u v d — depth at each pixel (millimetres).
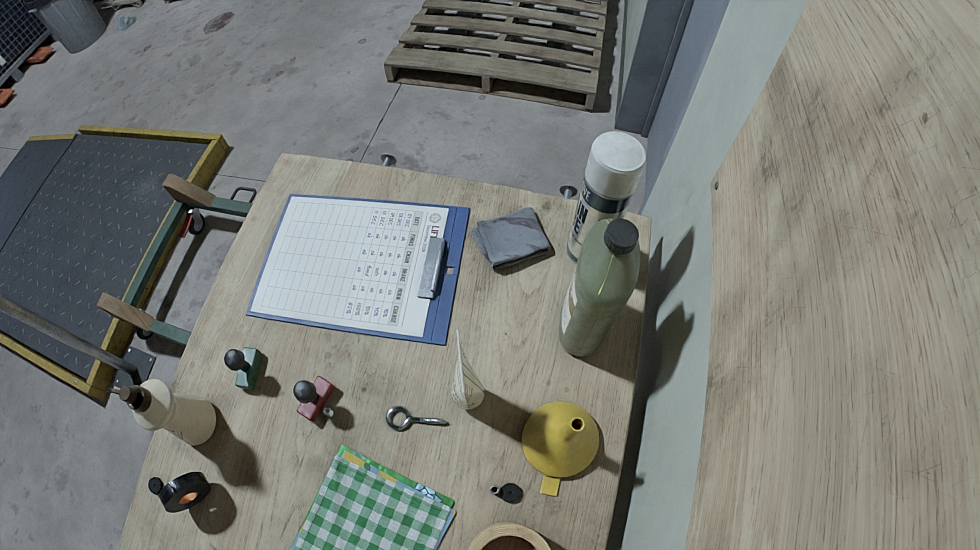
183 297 1675
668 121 1581
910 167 164
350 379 627
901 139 171
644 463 575
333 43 2362
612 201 544
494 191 761
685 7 1372
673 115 1508
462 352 505
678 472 446
